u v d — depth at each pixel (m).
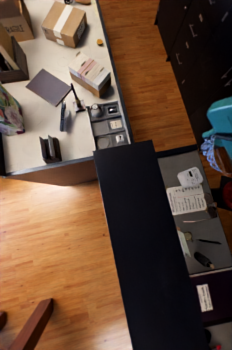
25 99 0.686
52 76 0.703
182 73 1.583
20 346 0.894
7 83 0.695
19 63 0.635
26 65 0.707
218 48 1.109
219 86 1.169
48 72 0.708
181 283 0.421
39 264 1.366
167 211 0.455
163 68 1.833
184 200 0.685
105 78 0.650
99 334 1.296
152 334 0.394
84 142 0.666
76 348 1.269
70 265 1.380
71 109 0.691
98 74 0.644
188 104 1.593
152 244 0.435
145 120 1.692
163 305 0.408
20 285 1.327
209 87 1.268
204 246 0.655
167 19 1.640
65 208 1.468
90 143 0.667
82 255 1.401
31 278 1.342
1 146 0.632
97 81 0.637
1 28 0.571
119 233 0.435
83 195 1.501
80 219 1.458
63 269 1.371
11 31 0.690
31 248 1.386
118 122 0.680
